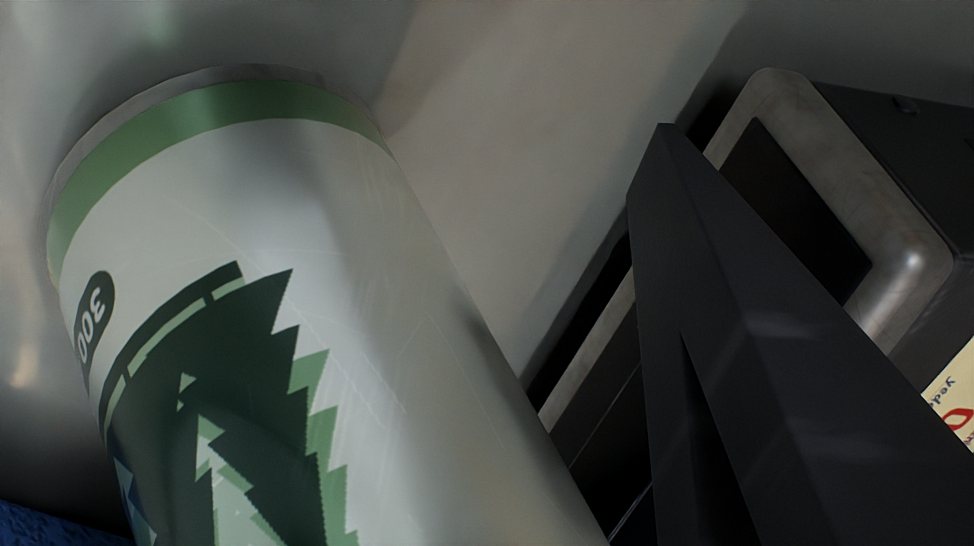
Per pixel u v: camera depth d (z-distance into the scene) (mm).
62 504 302
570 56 270
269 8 236
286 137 216
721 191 128
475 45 259
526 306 316
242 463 182
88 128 239
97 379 209
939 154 272
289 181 210
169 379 194
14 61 224
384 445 180
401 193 223
